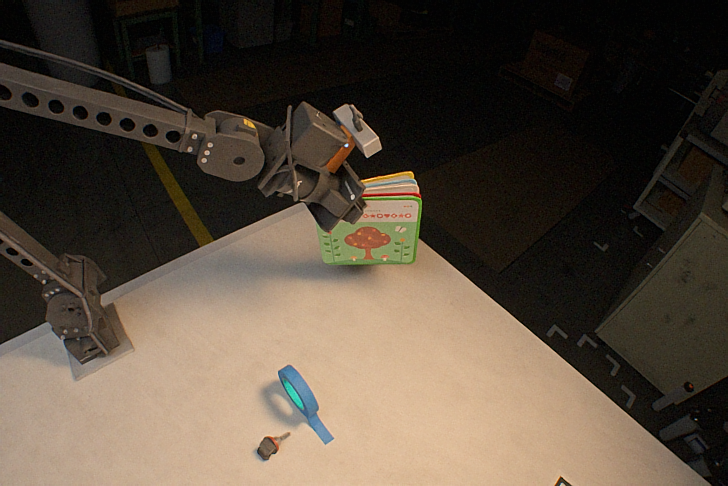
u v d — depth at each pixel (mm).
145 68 3162
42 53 310
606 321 1572
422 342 728
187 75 3111
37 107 303
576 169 2872
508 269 1956
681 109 5123
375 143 488
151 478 466
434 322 765
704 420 1119
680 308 1262
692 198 1522
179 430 531
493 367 705
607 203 2599
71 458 454
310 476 520
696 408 1127
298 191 505
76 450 464
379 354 696
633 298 1426
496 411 639
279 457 534
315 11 3703
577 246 2181
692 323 1235
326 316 740
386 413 615
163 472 477
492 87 3874
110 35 3826
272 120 2691
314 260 838
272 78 3216
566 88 3770
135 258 1641
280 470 519
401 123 2923
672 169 2199
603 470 561
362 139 487
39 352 558
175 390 578
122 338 613
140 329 645
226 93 2912
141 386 568
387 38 4589
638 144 3605
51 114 315
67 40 2405
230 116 447
